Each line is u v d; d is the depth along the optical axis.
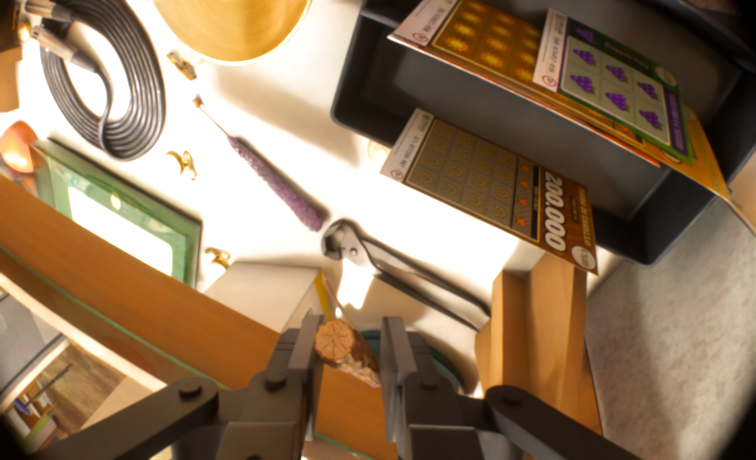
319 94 0.309
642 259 0.243
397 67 0.276
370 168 0.331
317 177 0.352
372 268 0.376
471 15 0.216
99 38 0.340
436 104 0.282
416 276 0.379
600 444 0.065
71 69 0.370
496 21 0.220
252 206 0.394
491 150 0.275
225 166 0.377
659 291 0.247
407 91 0.283
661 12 0.206
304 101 0.316
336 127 0.320
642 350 0.238
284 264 0.426
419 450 0.058
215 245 0.443
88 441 0.058
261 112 0.333
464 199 0.227
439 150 0.256
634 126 0.182
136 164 0.413
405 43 0.176
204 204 0.413
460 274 0.362
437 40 0.185
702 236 0.227
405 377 0.088
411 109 0.289
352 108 0.274
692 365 0.192
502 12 0.233
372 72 0.283
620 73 0.204
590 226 0.247
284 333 0.118
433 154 0.251
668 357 0.213
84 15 0.323
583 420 0.261
